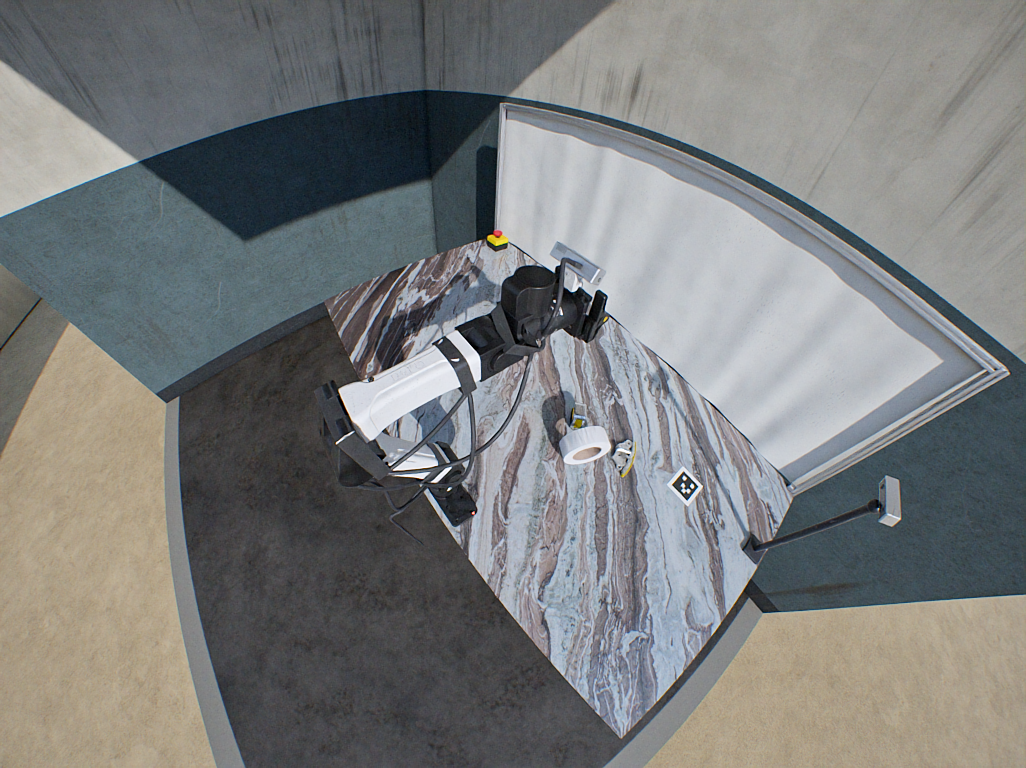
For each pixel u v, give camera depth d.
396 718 0.876
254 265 1.568
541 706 0.959
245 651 0.913
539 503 0.727
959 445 0.386
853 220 0.444
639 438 0.847
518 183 1.154
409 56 1.230
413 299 1.124
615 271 1.018
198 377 1.709
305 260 1.800
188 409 1.608
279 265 1.691
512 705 0.958
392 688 0.953
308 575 1.188
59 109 0.484
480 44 0.966
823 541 0.794
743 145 0.559
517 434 0.831
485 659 1.074
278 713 0.793
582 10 0.611
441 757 0.798
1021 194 0.196
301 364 1.915
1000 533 0.328
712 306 0.786
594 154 0.822
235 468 1.434
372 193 1.780
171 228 1.074
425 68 1.326
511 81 0.989
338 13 0.881
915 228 0.347
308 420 1.676
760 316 0.672
